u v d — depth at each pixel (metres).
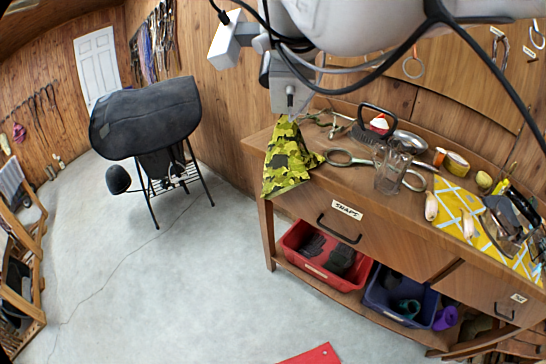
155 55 1.470
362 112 0.636
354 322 0.801
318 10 0.056
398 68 0.469
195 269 1.036
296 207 0.513
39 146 1.306
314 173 0.397
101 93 2.262
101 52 1.813
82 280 0.725
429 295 0.635
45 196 1.312
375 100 0.602
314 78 0.178
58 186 1.537
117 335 0.547
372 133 0.490
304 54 0.160
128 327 0.621
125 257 1.002
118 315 0.655
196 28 0.935
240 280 1.011
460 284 0.264
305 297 0.940
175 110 0.919
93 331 0.479
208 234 1.261
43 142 1.381
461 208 0.295
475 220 0.273
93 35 1.435
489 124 0.344
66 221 1.099
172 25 1.003
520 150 0.274
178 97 0.927
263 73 0.205
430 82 0.423
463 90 0.356
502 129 0.311
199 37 0.969
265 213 0.687
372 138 0.463
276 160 0.402
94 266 0.859
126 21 1.787
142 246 1.106
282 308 0.887
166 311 0.782
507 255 0.178
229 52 0.150
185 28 0.997
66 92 1.531
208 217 1.385
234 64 0.165
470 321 0.536
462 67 0.320
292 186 0.407
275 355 0.672
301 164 0.378
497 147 0.349
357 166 0.421
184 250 1.136
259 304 0.900
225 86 1.078
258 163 0.520
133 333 0.604
